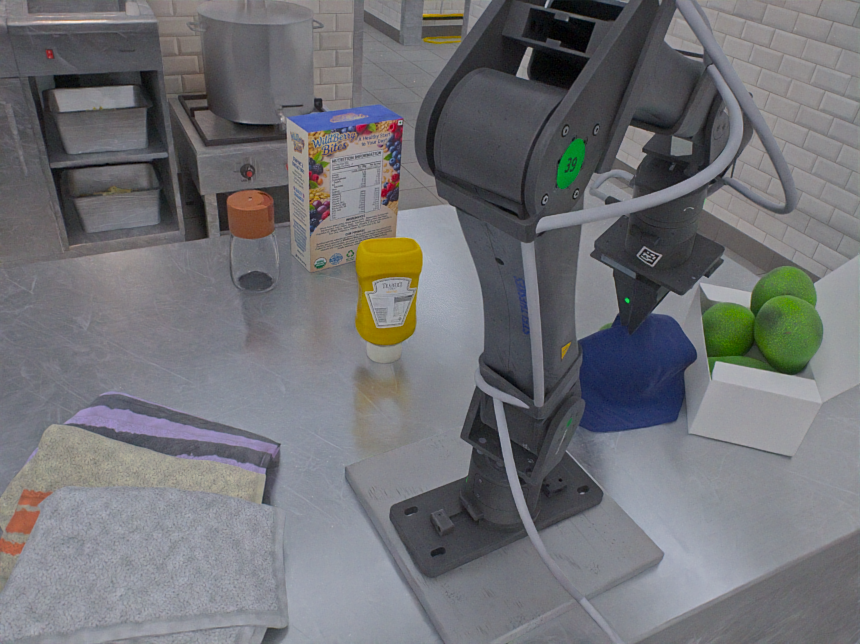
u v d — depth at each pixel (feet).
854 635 3.210
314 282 3.062
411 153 12.242
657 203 1.162
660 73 1.334
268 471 2.151
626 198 4.080
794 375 2.531
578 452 2.324
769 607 2.306
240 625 1.645
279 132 8.203
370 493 2.056
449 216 3.703
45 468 1.824
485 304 1.559
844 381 2.224
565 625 1.802
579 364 1.695
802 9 8.492
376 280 2.409
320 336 2.741
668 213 1.958
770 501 2.212
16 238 7.353
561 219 1.136
